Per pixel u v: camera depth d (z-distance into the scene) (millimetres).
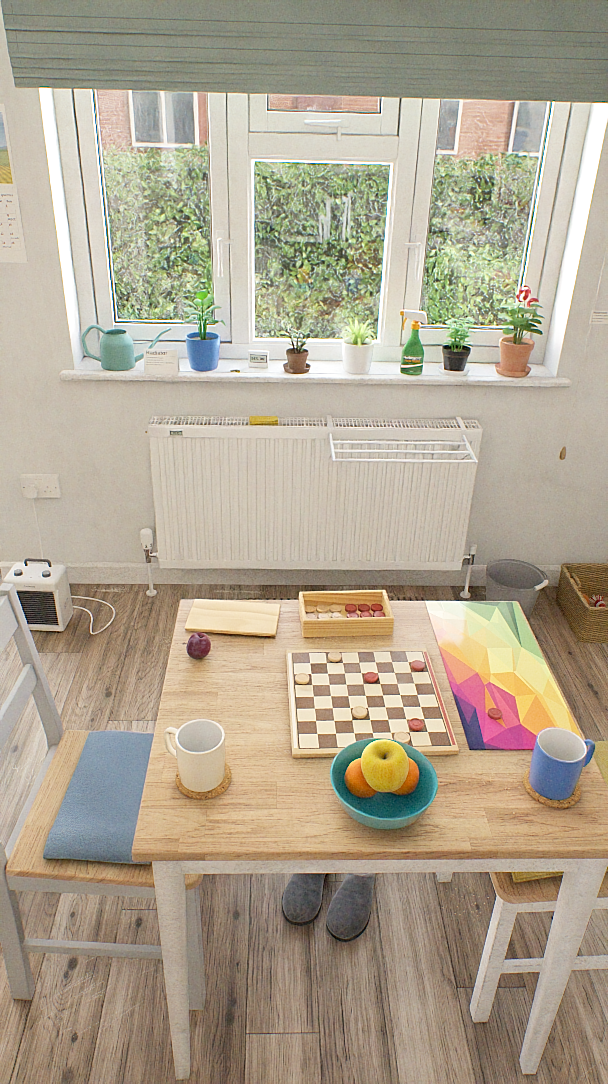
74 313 2736
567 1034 1671
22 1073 1579
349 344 2720
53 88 2256
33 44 2187
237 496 2859
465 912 1919
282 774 1326
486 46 2216
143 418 2840
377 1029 1671
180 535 2944
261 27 2176
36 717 2487
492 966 1581
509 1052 1636
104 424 2848
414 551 2999
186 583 3193
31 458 2909
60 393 2784
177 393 2795
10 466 2924
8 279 2581
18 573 2778
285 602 1783
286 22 2170
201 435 2734
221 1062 1606
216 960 1797
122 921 1877
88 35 2180
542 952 1832
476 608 1776
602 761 1704
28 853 1514
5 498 2991
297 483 2838
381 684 1522
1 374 2744
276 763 1348
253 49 2205
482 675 1566
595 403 2854
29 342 2689
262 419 2752
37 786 1687
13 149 2386
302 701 1473
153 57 2209
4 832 2096
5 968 1769
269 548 2976
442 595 3165
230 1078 1580
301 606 1694
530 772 1301
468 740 1404
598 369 2789
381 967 1791
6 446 2883
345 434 2746
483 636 1682
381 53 2218
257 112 2503
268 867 1255
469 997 1736
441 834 1224
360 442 2679
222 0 2142
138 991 1730
